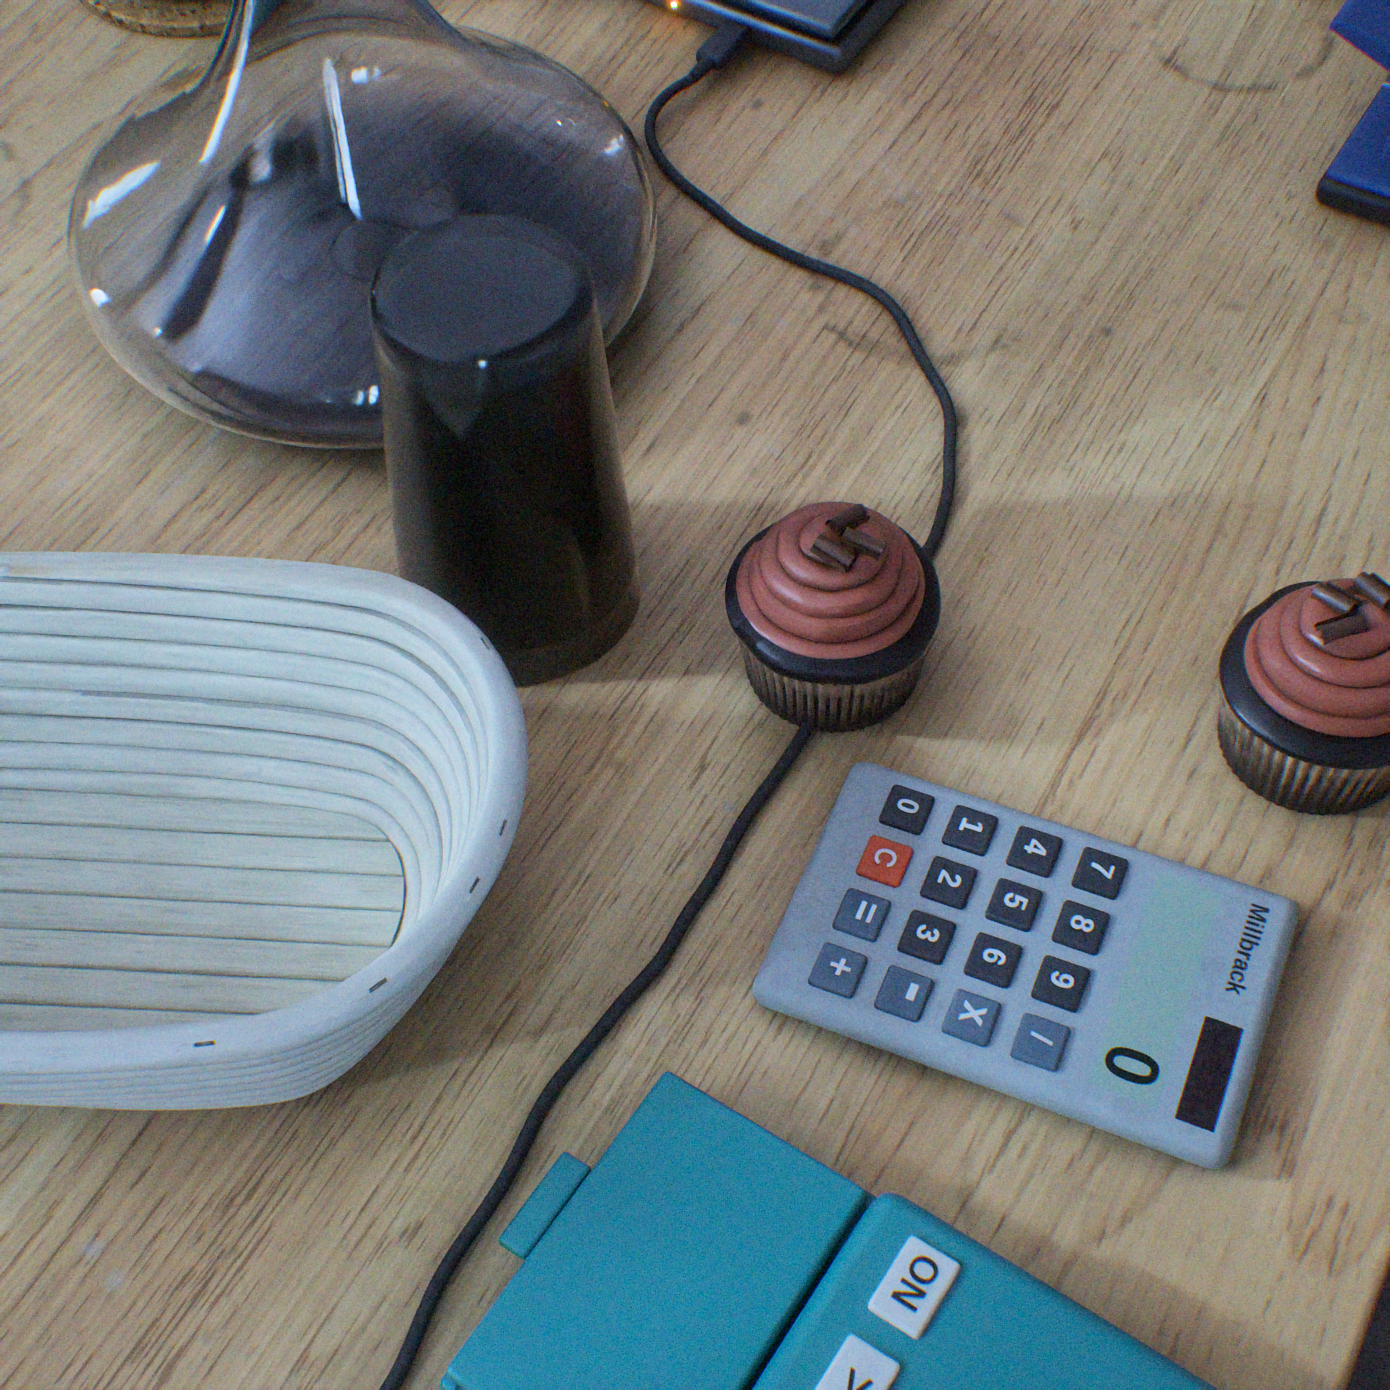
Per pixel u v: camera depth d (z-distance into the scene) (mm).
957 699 654
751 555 639
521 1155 562
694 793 634
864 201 791
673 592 681
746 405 730
